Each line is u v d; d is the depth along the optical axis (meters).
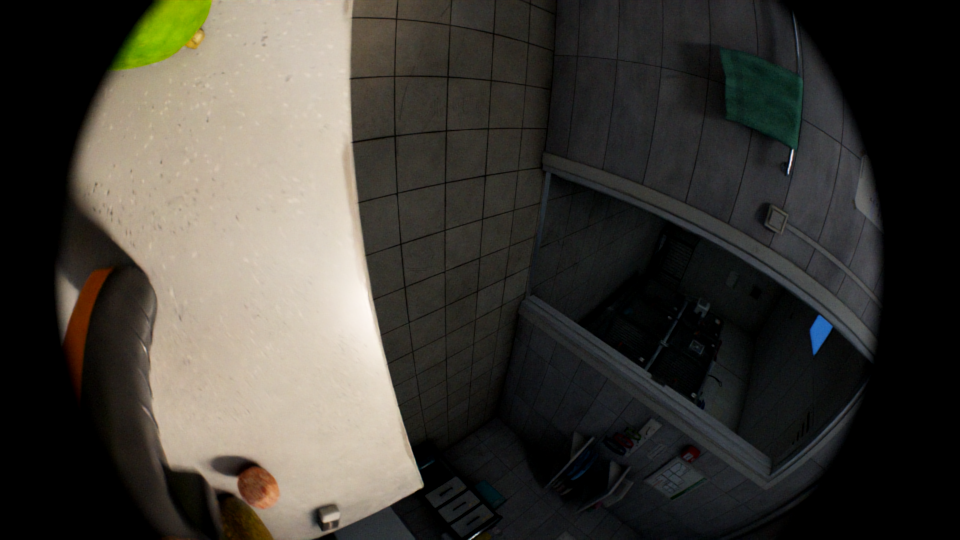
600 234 2.310
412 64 0.793
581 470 1.581
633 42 0.809
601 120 1.093
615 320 2.961
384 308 1.210
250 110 0.071
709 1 0.452
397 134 0.897
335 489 0.207
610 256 2.721
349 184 0.112
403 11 0.664
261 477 0.123
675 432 1.189
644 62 0.821
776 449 1.077
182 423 0.088
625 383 1.408
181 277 0.076
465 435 2.516
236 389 0.110
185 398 0.088
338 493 0.213
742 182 0.706
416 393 1.656
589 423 1.736
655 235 3.783
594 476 1.833
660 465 1.298
